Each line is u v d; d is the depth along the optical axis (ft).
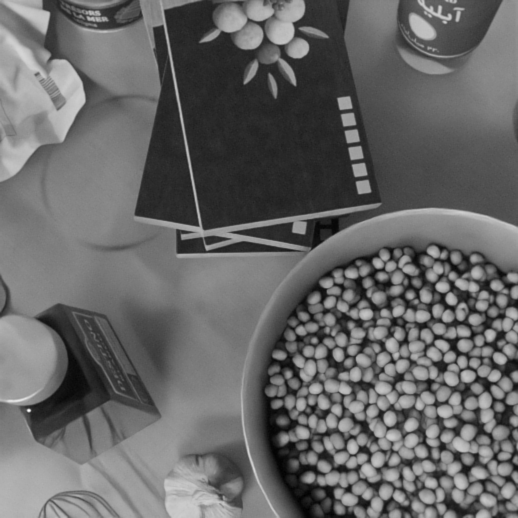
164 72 1.701
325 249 1.632
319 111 1.648
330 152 1.631
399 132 1.964
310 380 1.648
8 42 1.886
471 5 1.661
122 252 1.911
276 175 1.609
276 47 1.670
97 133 1.974
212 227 1.574
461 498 1.571
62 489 1.800
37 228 1.926
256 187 1.599
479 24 1.754
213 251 1.794
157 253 1.909
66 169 1.956
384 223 1.648
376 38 2.016
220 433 1.821
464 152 1.951
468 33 1.777
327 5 1.703
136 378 1.773
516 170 1.939
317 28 1.688
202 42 1.658
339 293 1.699
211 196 1.588
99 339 1.633
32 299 1.891
